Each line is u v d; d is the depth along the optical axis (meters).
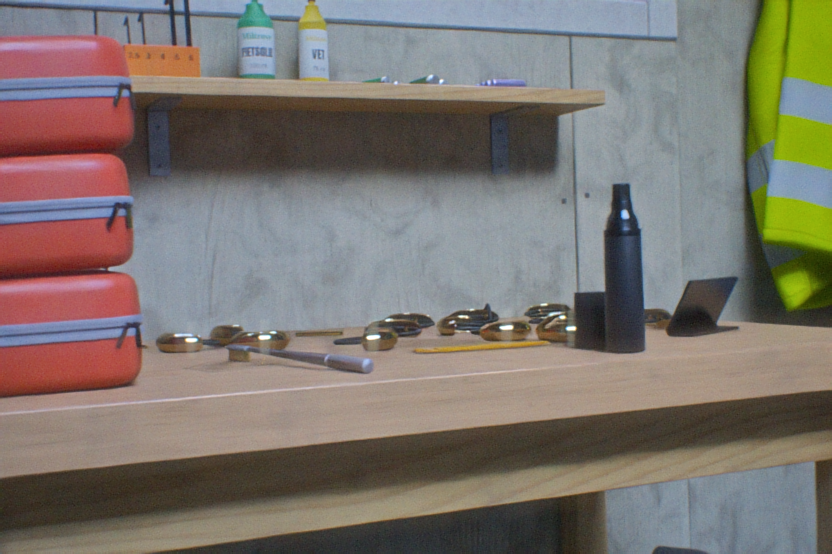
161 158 1.238
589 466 0.879
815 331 1.041
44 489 0.715
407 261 1.364
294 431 0.737
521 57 1.424
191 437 0.710
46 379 0.743
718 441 0.930
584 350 0.932
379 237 1.349
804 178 1.460
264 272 1.292
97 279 0.757
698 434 0.921
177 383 0.790
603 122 1.475
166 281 1.247
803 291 1.498
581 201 1.463
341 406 0.750
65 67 0.748
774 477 1.598
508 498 0.851
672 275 1.522
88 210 0.748
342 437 0.751
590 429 0.879
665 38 1.508
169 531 0.747
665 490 1.522
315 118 1.315
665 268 1.518
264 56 1.211
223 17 1.269
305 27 1.246
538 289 1.439
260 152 1.289
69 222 0.744
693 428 0.919
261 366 0.891
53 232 0.741
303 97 1.197
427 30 1.371
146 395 0.726
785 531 1.607
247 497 0.769
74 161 0.748
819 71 1.475
